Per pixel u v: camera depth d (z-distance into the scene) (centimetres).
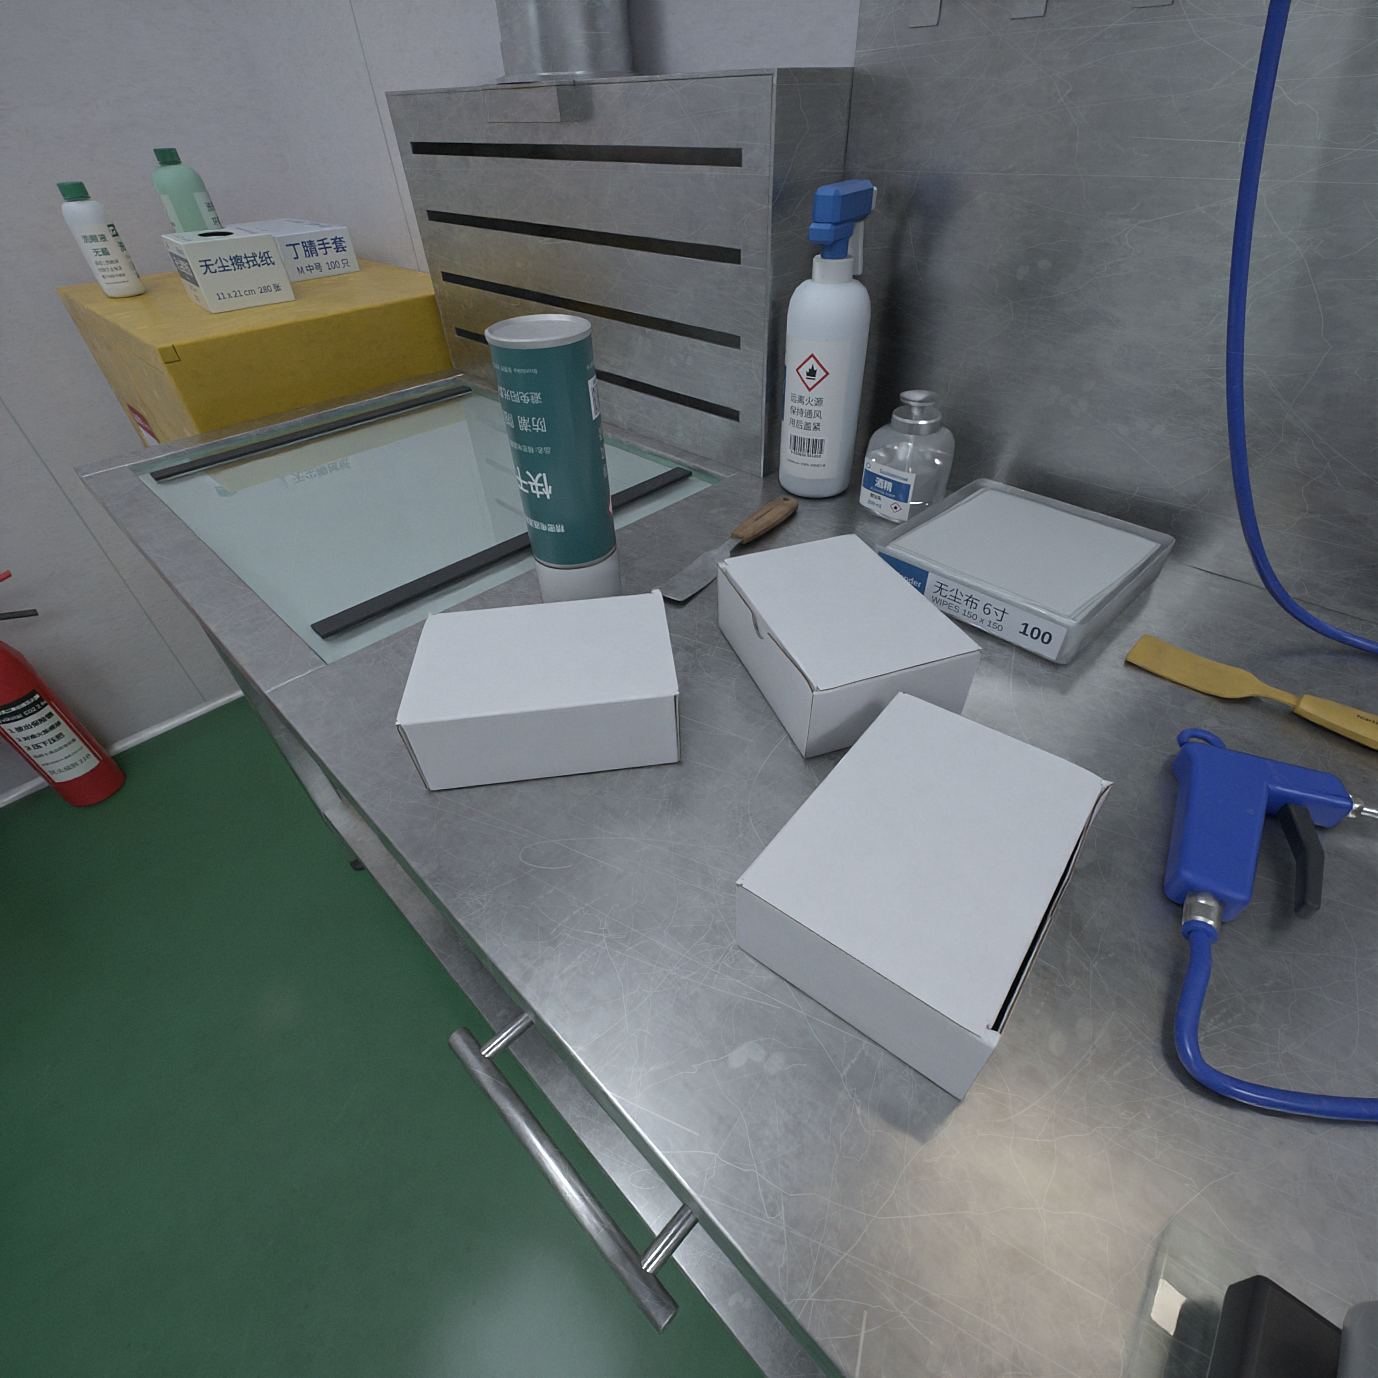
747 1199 25.0
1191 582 54.9
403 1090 101.9
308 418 90.8
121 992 114.4
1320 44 39.1
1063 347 55.4
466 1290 84.5
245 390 92.8
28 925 124.4
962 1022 24.1
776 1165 25.8
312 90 115.7
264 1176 94.1
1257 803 35.2
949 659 39.9
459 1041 36.9
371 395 96.3
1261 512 51.6
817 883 28.5
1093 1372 21.4
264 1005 112.1
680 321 69.3
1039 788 32.1
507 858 36.6
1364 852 35.5
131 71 114.3
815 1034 29.3
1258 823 34.3
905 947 26.3
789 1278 23.3
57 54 108.1
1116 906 33.5
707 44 65.3
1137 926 32.7
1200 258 47.1
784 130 54.0
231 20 119.8
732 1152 26.1
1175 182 46.1
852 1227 24.3
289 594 60.0
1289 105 41.0
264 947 119.9
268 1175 94.2
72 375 125.6
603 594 52.7
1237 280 36.6
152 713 160.5
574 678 39.1
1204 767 37.1
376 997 112.6
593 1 62.3
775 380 66.5
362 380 102.5
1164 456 54.2
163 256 127.1
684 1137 26.6
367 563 63.7
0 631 134.5
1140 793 38.8
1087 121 47.7
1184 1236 23.9
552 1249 87.3
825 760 41.4
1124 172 47.6
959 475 67.0
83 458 131.8
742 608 45.6
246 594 57.4
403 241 118.9
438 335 107.4
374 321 100.1
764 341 63.5
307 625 56.3
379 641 51.8
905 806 31.5
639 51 70.6
